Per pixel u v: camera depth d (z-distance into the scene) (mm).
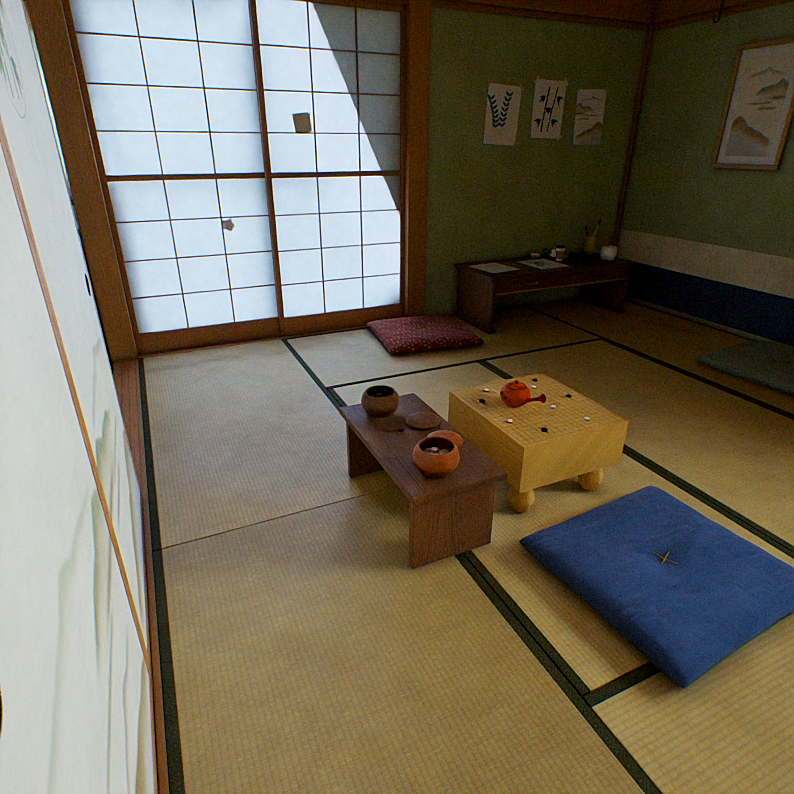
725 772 1106
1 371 581
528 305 4276
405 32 3175
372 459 2077
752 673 1313
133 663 1074
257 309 3481
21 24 1236
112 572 1033
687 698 1253
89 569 832
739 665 1332
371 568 1631
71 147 2690
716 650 1307
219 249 3245
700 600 1431
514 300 4224
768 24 3143
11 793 407
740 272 3541
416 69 3236
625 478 2073
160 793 1067
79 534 809
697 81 3580
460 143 3544
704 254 3746
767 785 1084
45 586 590
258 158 3146
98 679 753
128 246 3036
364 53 3140
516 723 1197
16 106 972
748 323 3552
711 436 2372
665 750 1146
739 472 2113
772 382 2810
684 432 2404
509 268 3691
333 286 3603
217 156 3053
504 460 1812
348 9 3019
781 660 1346
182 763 1120
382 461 1655
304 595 1533
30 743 462
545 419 1869
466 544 1686
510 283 3556
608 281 3919
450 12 3206
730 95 3382
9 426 572
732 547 1617
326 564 1646
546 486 2023
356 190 3424
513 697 1253
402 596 1531
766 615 1400
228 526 1807
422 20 3146
